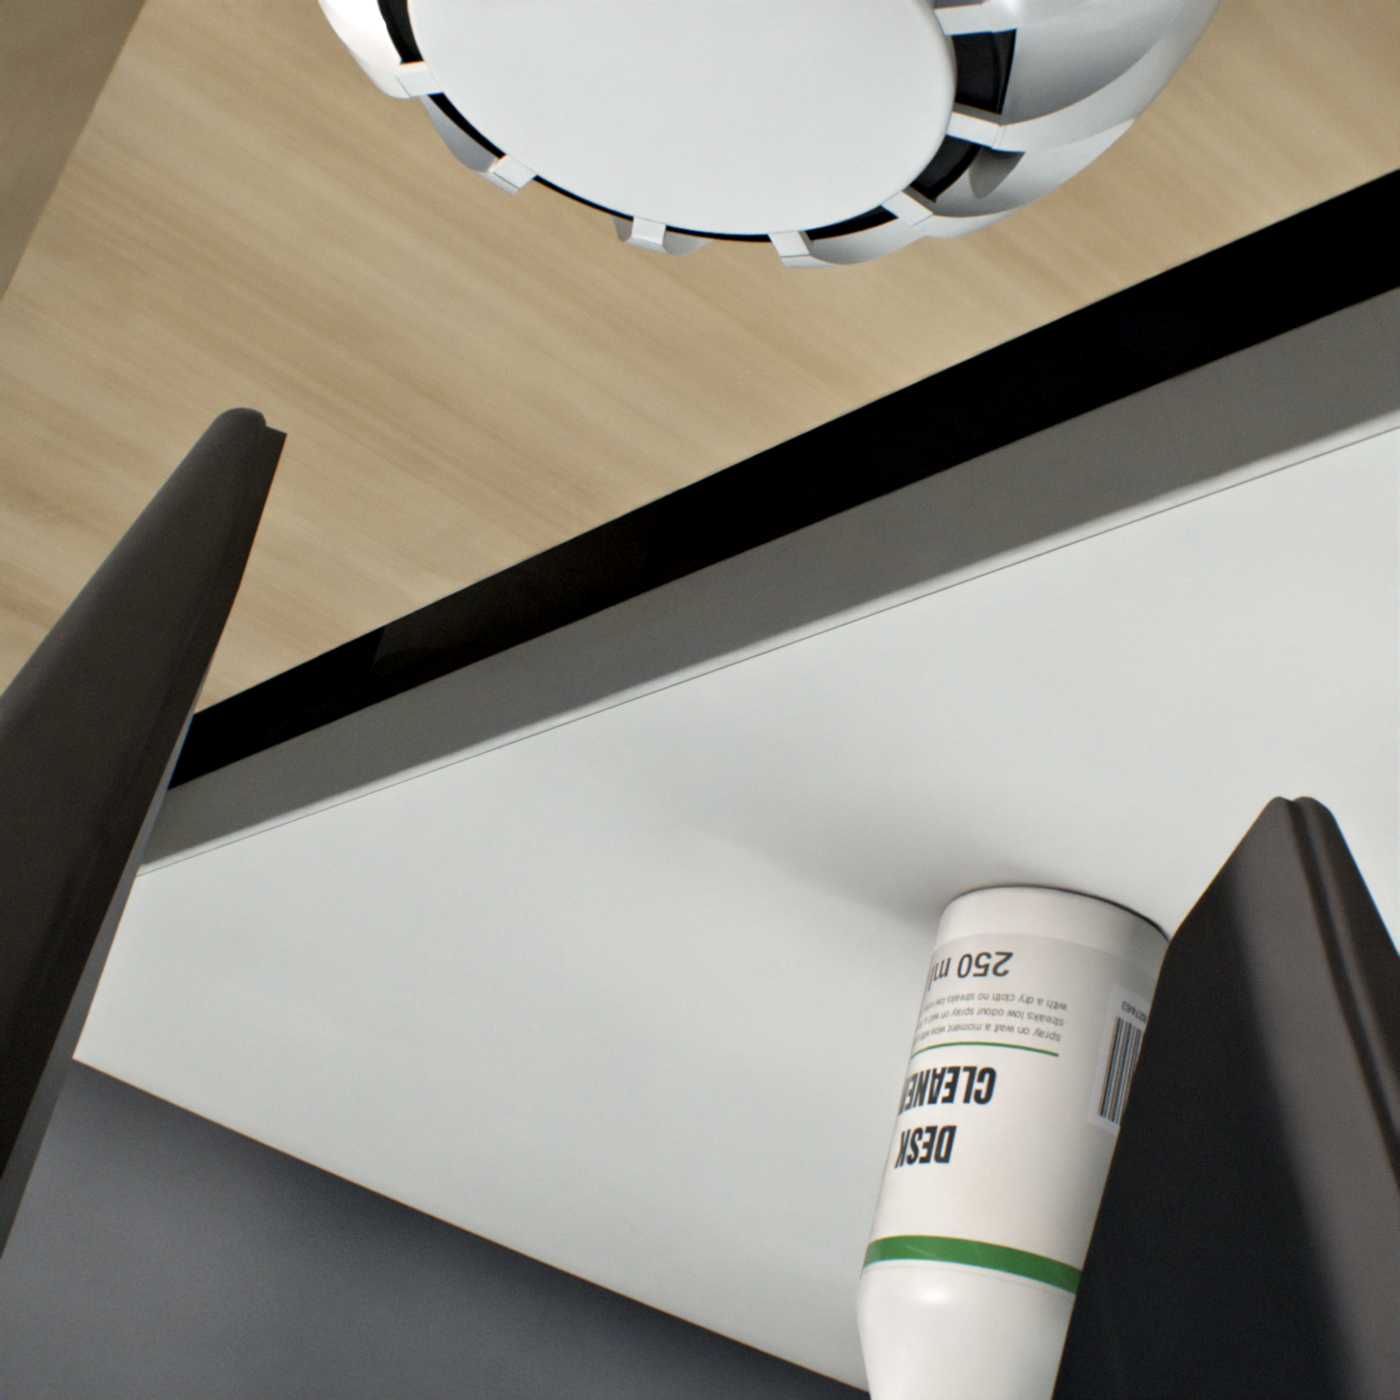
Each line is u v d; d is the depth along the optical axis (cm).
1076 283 30.4
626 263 32.4
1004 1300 46.1
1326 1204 9.8
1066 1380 11.5
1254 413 35.4
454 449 38.0
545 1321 98.4
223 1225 90.4
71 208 34.4
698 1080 68.4
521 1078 72.6
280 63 30.2
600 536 63.4
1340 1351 9.4
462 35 21.6
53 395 39.6
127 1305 87.2
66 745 8.2
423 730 53.5
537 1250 94.4
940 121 21.1
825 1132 70.0
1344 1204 9.7
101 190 33.8
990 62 20.7
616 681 47.4
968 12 19.9
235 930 66.6
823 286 31.8
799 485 117.6
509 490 38.8
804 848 51.5
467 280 33.7
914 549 41.1
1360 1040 10.1
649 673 46.5
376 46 22.7
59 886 7.7
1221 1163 10.7
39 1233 85.7
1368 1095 9.8
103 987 75.7
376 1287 93.9
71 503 43.0
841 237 23.9
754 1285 90.6
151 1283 88.0
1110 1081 48.5
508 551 40.6
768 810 50.2
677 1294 95.5
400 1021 70.4
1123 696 42.0
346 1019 71.7
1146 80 21.7
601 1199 84.0
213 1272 89.7
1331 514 35.4
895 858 50.8
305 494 40.6
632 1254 90.8
